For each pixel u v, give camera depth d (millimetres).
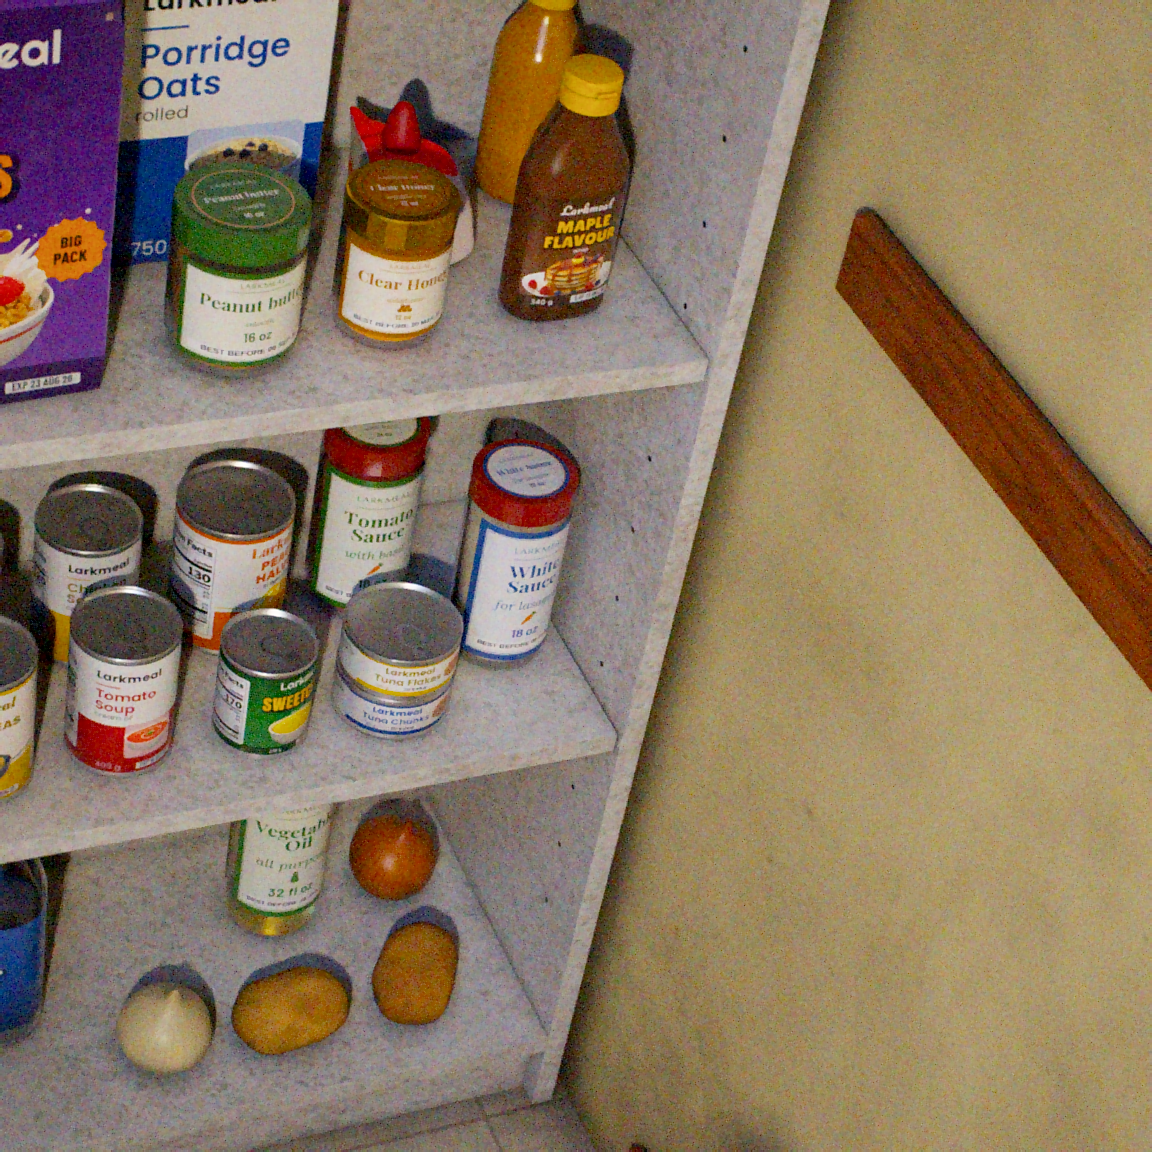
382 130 1756
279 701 1834
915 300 1528
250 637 1844
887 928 1696
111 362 1622
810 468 1701
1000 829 1557
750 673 1818
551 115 1661
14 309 1531
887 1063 1721
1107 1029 1484
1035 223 1436
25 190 1481
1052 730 1492
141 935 2171
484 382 1672
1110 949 1470
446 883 2272
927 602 1595
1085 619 1447
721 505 1822
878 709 1667
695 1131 2009
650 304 1768
